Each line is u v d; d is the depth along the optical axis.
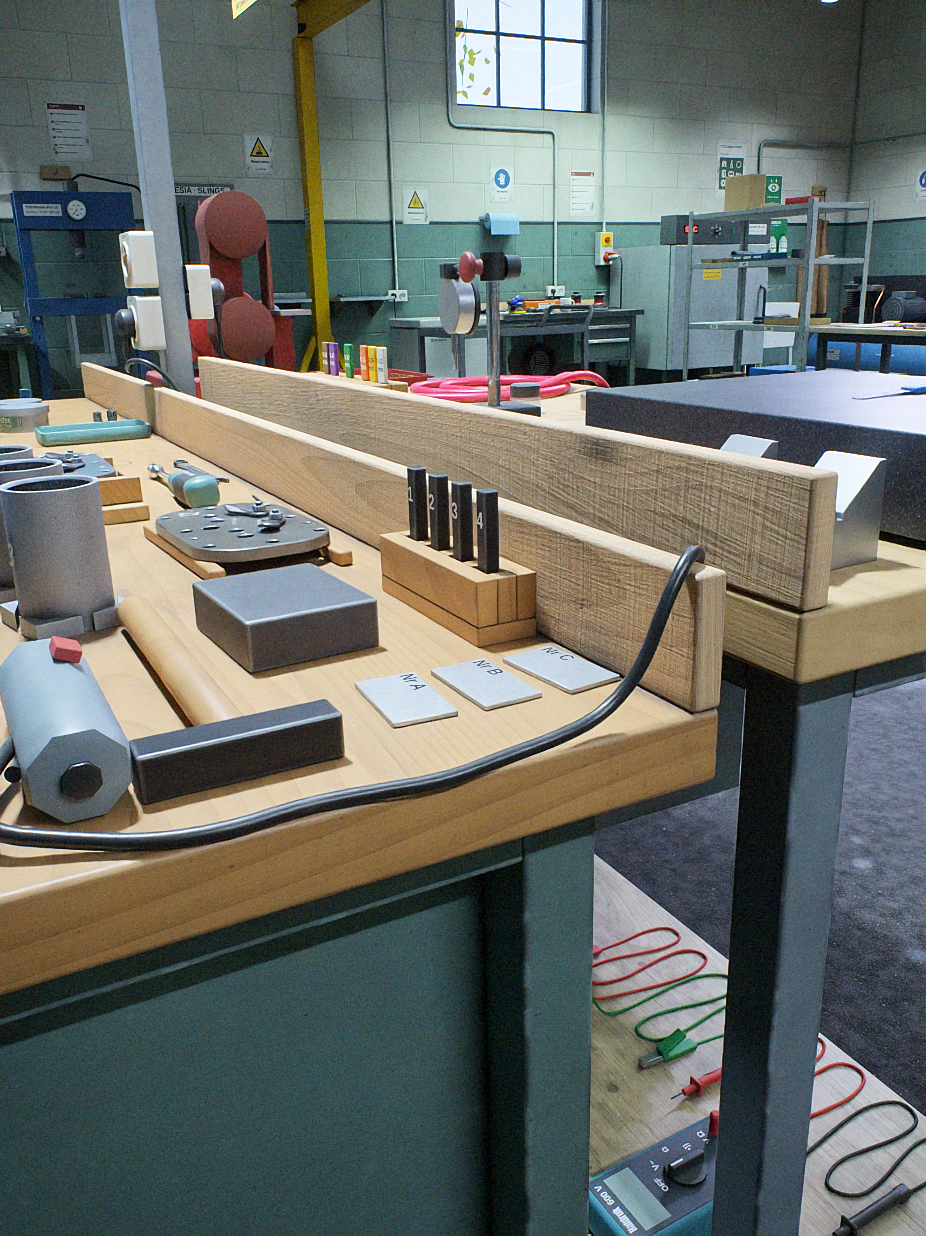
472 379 1.683
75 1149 0.497
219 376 1.409
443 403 0.828
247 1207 0.556
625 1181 0.978
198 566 0.751
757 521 0.530
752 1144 0.698
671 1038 1.189
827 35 8.421
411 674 0.547
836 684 0.599
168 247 1.448
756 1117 0.689
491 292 0.900
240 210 1.619
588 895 0.549
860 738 2.462
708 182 8.254
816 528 0.500
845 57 8.565
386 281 7.211
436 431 0.843
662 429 0.820
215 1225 0.549
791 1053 0.675
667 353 7.570
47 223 5.784
